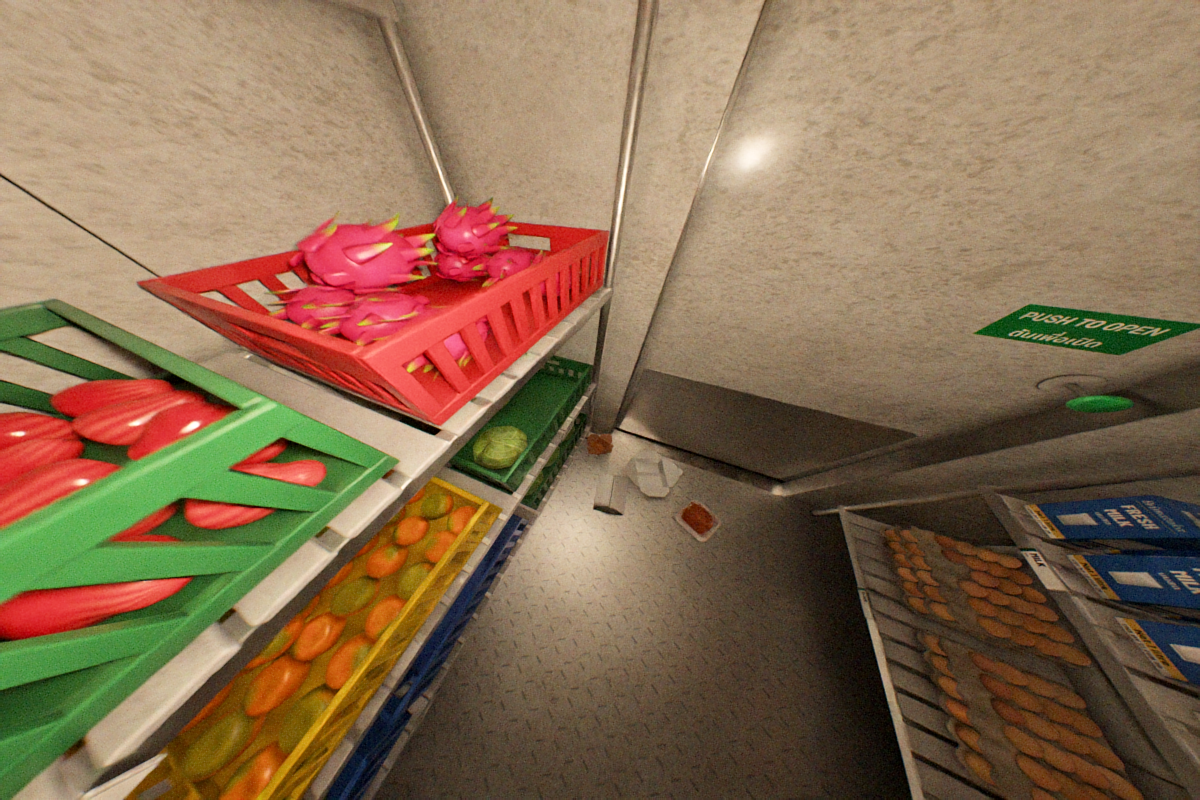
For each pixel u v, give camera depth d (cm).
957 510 85.1
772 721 74.9
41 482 17.8
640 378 106.0
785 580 99.9
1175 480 52.4
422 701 65.9
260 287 40.6
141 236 30.5
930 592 76.5
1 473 19.0
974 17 29.1
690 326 76.6
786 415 91.1
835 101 36.8
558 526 114.1
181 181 31.3
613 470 134.7
